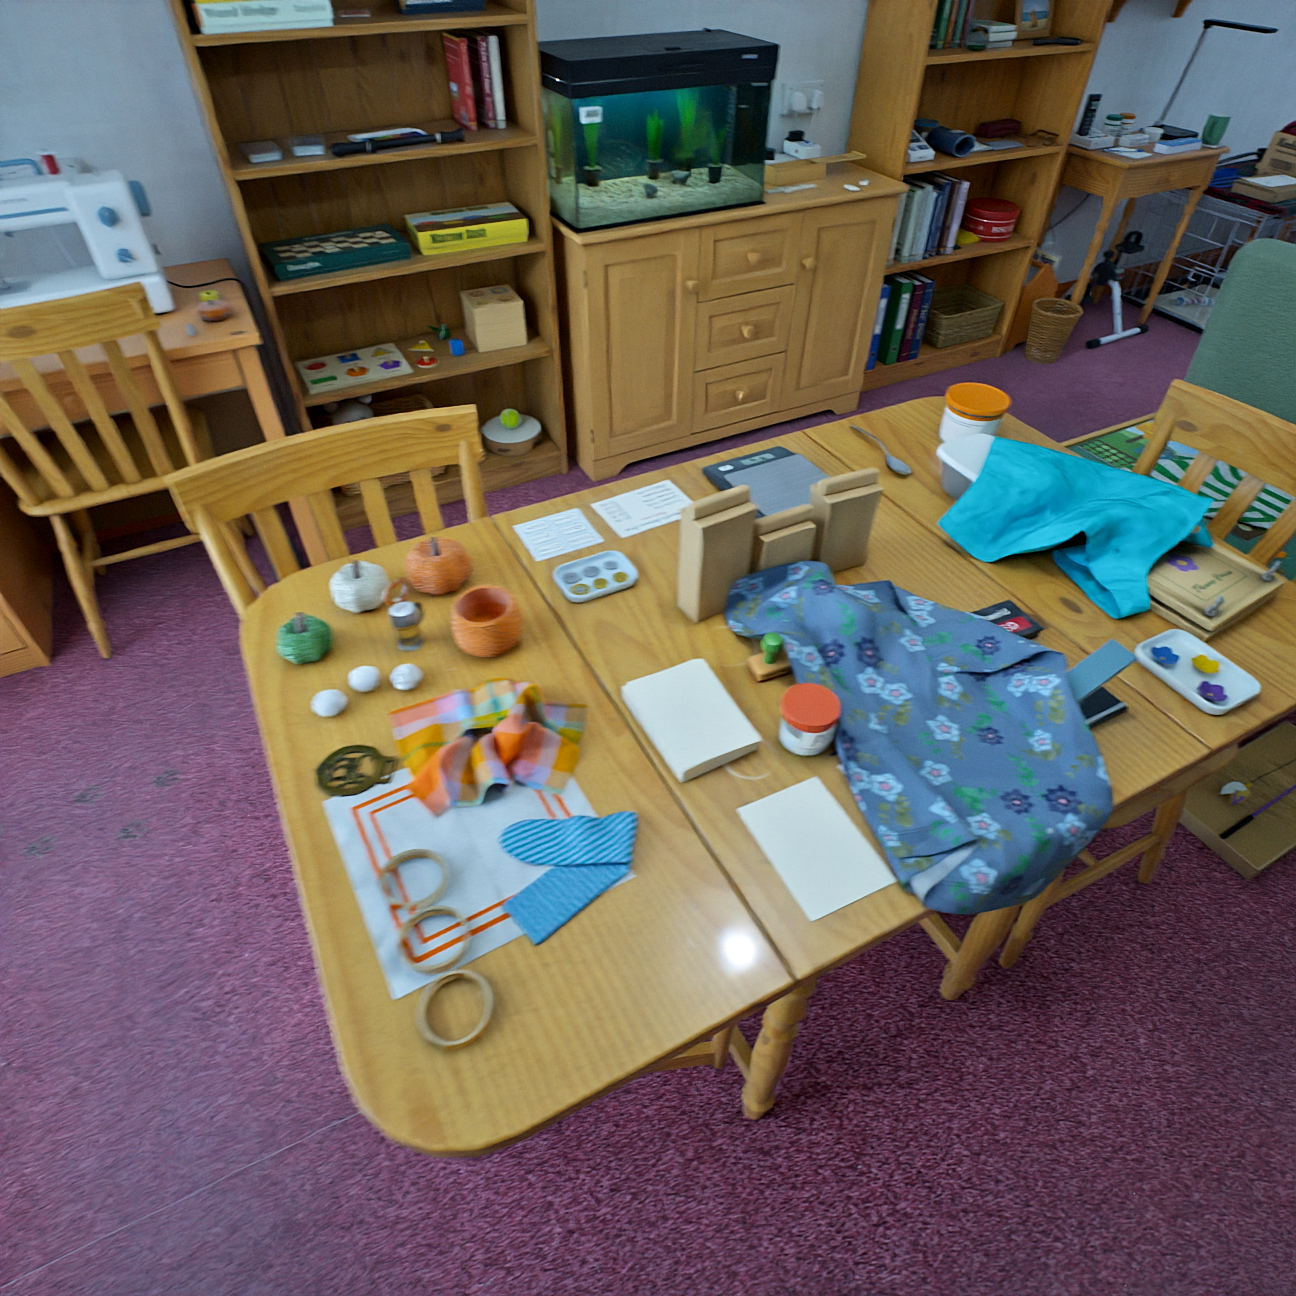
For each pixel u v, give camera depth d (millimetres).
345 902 818
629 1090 1382
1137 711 1007
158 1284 1185
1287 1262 1211
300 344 2381
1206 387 1955
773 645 1005
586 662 1073
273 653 1073
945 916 1614
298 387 2179
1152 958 1553
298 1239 1227
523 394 2822
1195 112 3501
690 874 842
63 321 1560
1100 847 1729
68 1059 1409
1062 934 1588
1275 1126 1344
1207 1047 1436
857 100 2699
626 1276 1198
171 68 1894
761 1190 1278
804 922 805
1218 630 1099
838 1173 1295
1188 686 1035
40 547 2350
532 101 2024
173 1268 1199
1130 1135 1335
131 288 1597
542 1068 706
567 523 1283
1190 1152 1317
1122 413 3100
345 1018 736
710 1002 748
